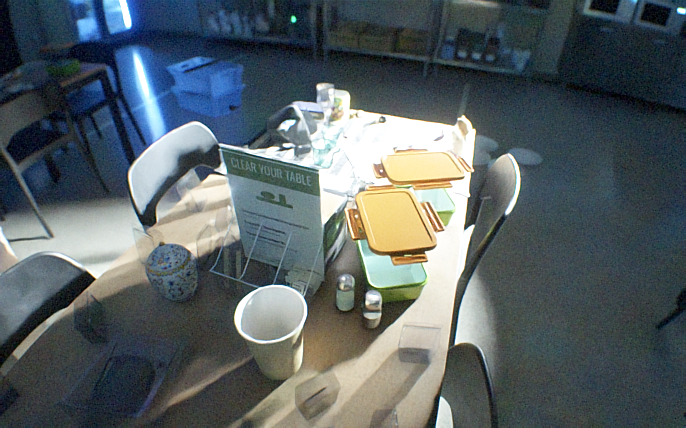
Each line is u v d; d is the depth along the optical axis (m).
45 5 4.178
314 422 0.594
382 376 0.665
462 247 1.361
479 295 1.771
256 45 4.769
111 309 0.740
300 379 0.652
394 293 0.772
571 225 2.235
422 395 0.639
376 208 0.783
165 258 0.696
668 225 2.288
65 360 0.638
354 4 4.692
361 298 0.802
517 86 4.295
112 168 2.513
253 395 0.624
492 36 4.465
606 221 2.286
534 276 1.884
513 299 1.760
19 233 1.937
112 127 3.027
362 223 0.742
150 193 1.159
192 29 5.525
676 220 2.338
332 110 1.491
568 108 3.840
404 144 1.346
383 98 3.737
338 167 1.220
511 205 1.001
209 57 4.705
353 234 0.725
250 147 1.298
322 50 5.100
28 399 0.567
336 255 0.890
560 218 2.286
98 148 2.735
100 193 2.275
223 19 4.717
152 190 1.172
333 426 0.591
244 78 4.060
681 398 1.351
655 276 1.912
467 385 0.667
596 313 1.705
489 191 1.335
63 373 0.618
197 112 3.296
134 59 4.656
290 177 0.679
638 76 3.740
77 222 2.042
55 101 1.788
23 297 0.759
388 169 0.908
